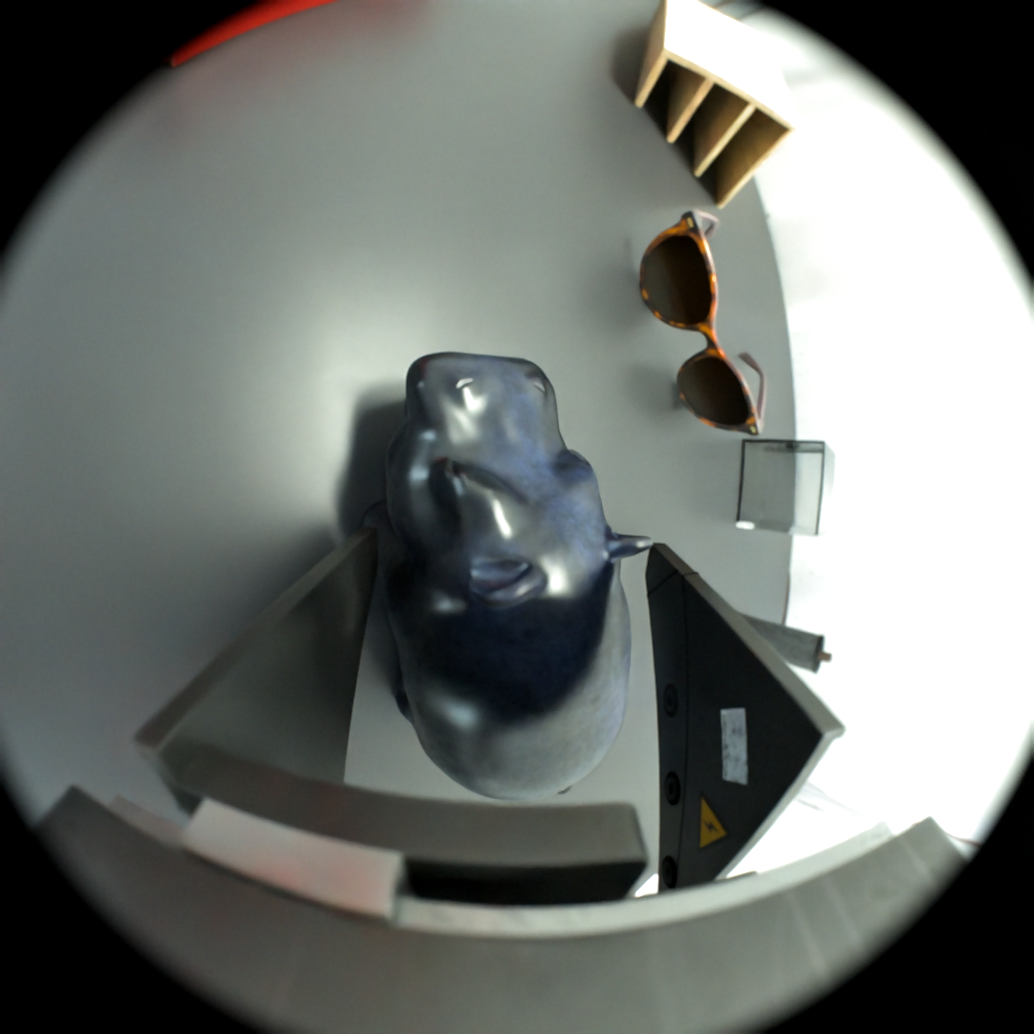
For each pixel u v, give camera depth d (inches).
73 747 2.49
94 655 2.84
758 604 15.41
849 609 16.48
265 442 4.05
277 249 3.65
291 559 4.40
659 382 8.47
